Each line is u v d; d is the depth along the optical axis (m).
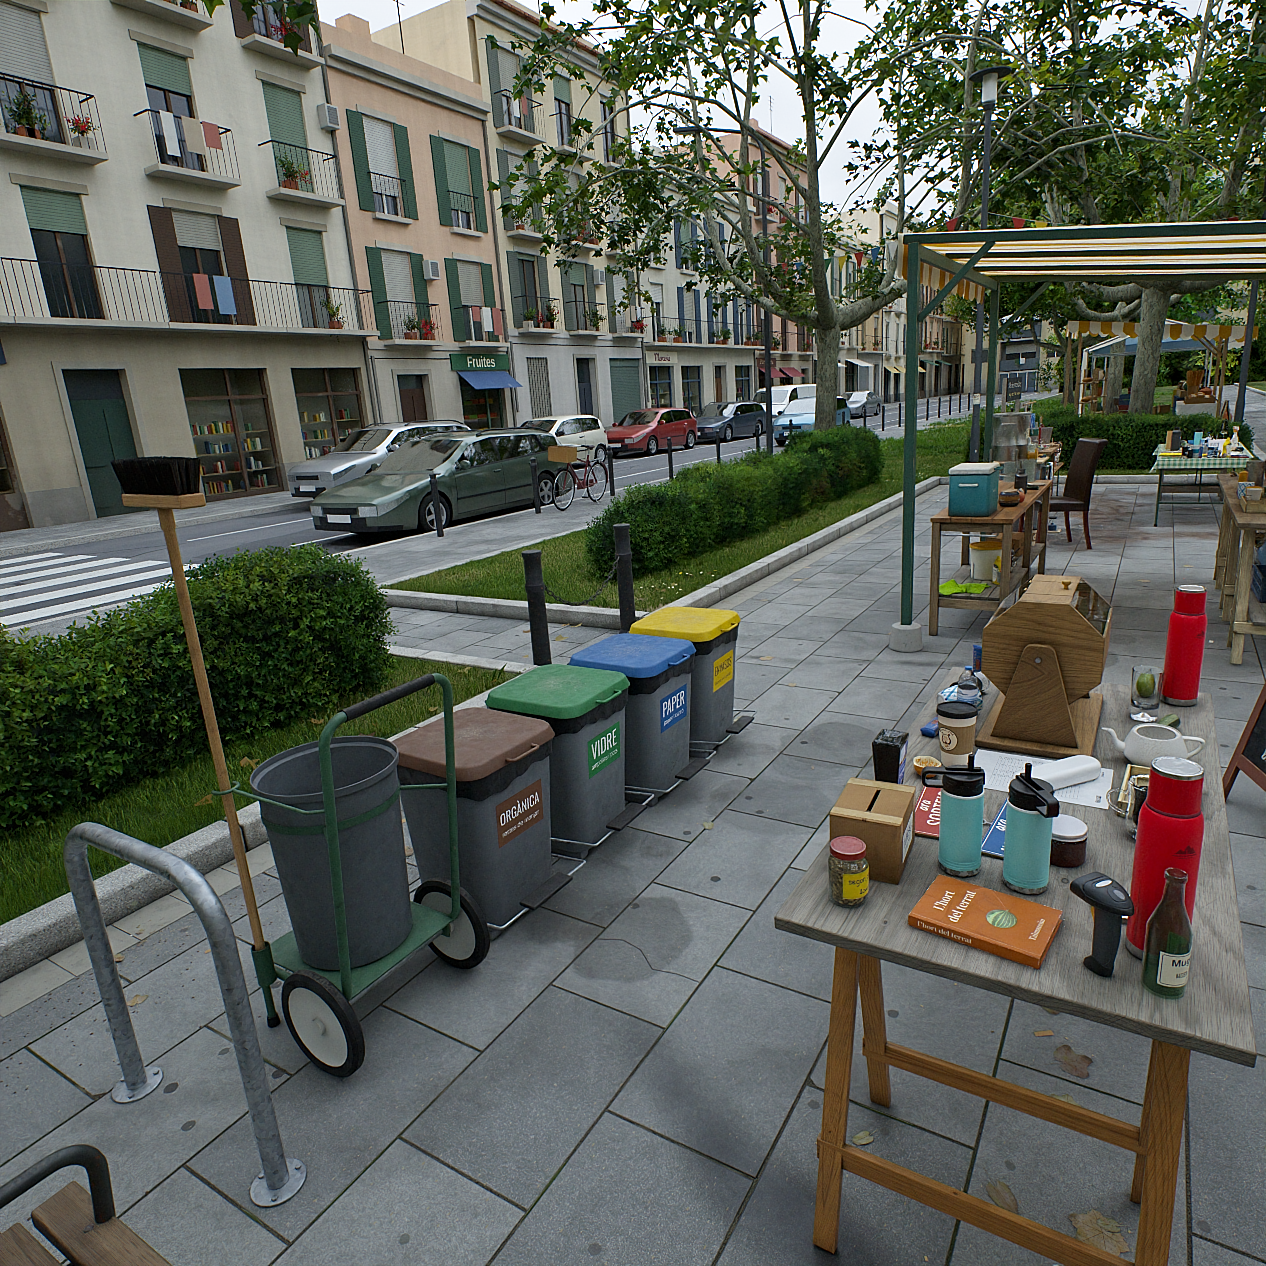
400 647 5.741
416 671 5.220
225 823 3.360
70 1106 2.144
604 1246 1.697
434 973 2.558
